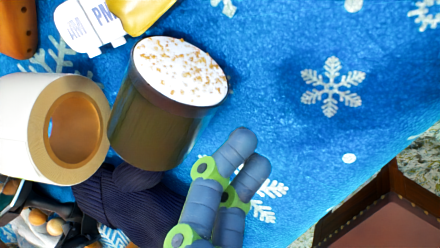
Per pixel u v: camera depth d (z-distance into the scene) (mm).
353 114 291
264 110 318
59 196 544
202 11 284
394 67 258
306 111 305
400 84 263
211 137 362
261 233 421
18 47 347
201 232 144
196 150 380
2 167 317
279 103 310
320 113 302
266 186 374
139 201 398
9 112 296
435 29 235
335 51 266
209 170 157
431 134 933
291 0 256
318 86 288
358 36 254
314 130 314
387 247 652
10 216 428
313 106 300
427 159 976
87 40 318
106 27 303
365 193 722
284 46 278
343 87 281
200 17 287
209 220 148
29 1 327
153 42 269
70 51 361
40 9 343
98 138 374
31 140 293
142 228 421
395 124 285
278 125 323
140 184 385
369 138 299
